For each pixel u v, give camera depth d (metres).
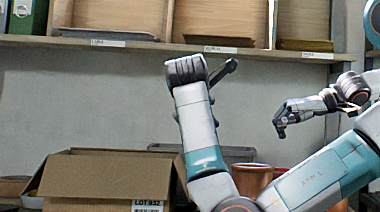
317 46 1.934
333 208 1.722
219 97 2.123
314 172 1.088
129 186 1.408
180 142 2.088
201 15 2.112
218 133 2.109
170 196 1.479
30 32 1.808
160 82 2.102
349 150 1.105
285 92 2.156
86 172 1.417
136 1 2.087
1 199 1.779
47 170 1.409
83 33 1.832
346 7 2.221
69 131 2.044
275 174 1.884
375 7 1.327
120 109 2.074
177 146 2.010
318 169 1.090
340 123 2.170
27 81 2.044
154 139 2.078
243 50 1.875
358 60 2.205
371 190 2.157
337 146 1.111
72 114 2.051
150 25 2.084
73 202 1.433
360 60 2.206
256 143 2.122
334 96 1.712
